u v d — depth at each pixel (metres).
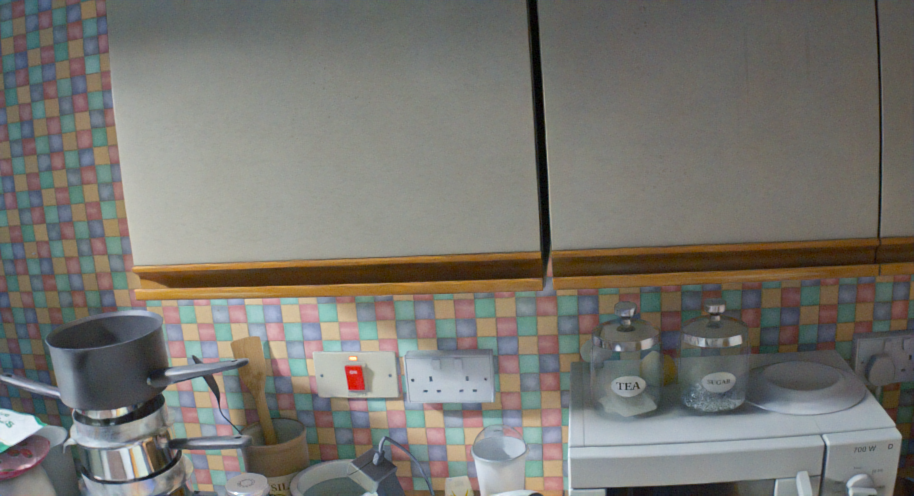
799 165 0.916
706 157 0.928
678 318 1.295
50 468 1.260
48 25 1.308
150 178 1.017
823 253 0.944
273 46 0.958
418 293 0.998
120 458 1.164
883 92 0.882
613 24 0.906
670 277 0.957
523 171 0.957
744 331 1.038
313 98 0.967
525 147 0.950
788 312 1.270
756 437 0.986
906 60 0.869
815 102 0.896
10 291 1.444
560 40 0.918
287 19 0.948
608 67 0.918
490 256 0.979
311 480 1.325
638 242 0.961
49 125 1.352
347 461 1.349
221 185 1.007
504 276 0.999
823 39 0.878
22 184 1.386
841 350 1.273
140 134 1.005
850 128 0.897
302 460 1.337
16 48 1.326
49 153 1.364
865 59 0.876
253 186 1.002
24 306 1.447
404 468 1.417
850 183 0.912
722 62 0.900
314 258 1.014
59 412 1.494
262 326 1.387
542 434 1.370
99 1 1.287
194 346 1.414
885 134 0.893
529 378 1.349
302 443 1.337
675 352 1.308
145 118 0.999
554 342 1.329
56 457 1.269
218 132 0.991
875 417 0.989
